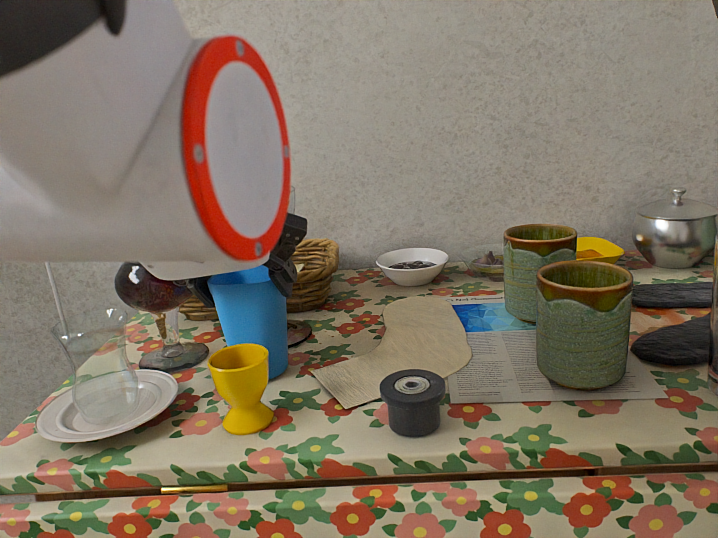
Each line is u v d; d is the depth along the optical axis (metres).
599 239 0.783
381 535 0.412
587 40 0.737
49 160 0.171
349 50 0.751
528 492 0.399
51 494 0.470
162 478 0.431
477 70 0.753
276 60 0.759
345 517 0.408
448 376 0.515
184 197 0.180
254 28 0.748
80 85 0.157
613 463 0.412
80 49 0.151
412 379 0.449
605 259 0.713
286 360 0.546
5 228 0.205
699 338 0.530
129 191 0.184
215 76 0.187
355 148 0.791
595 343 0.447
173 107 0.175
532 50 0.743
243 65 0.206
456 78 0.757
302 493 0.417
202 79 0.180
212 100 0.185
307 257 0.798
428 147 0.787
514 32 0.737
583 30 0.734
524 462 0.415
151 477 0.431
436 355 0.551
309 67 0.760
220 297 0.502
